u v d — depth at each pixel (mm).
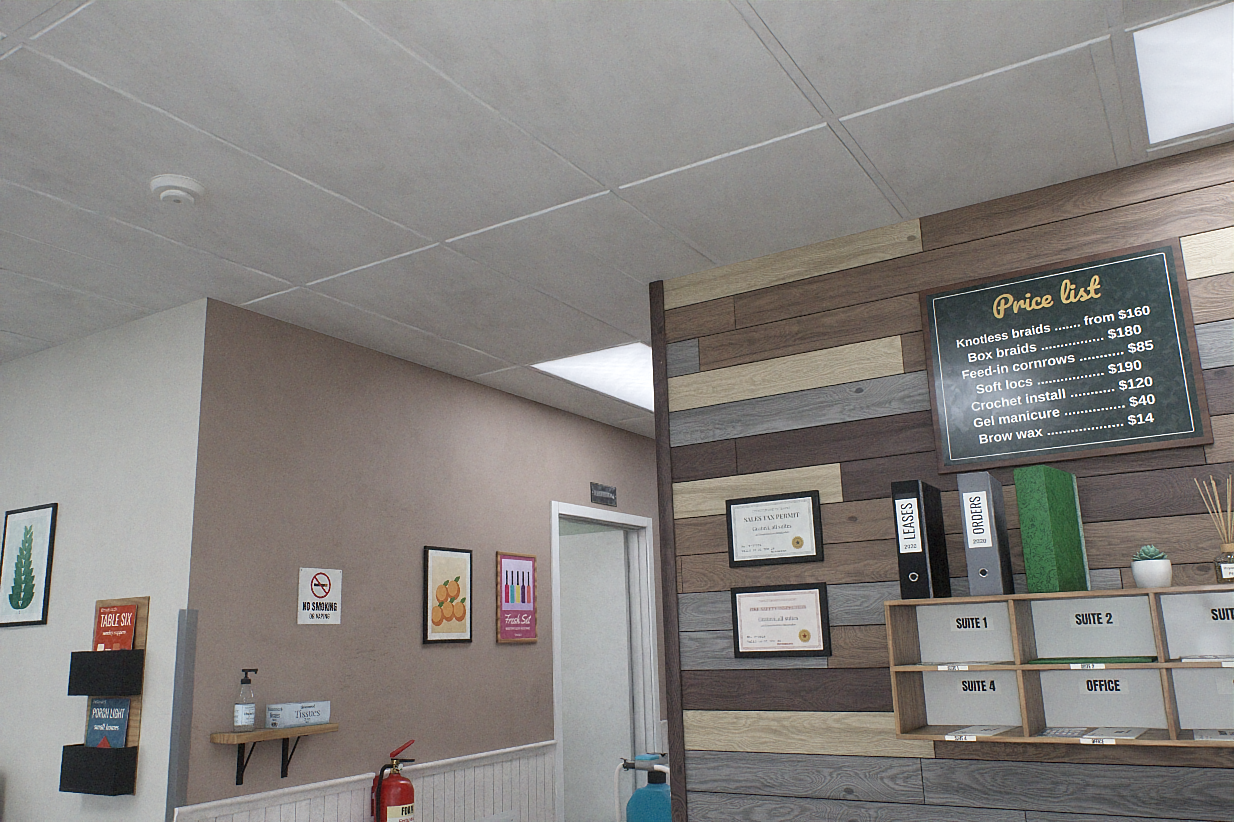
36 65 1980
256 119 2208
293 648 3410
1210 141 2453
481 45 1962
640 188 2608
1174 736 2086
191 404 3254
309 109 2174
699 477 3099
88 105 2130
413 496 4039
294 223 2753
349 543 3702
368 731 3649
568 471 5060
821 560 2822
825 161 2492
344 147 2344
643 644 5539
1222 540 2223
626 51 1998
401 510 3967
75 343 3708
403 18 1870
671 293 3274
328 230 2806
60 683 3376
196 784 3022
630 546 5695
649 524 5686
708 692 2957
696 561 3054
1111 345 2513
